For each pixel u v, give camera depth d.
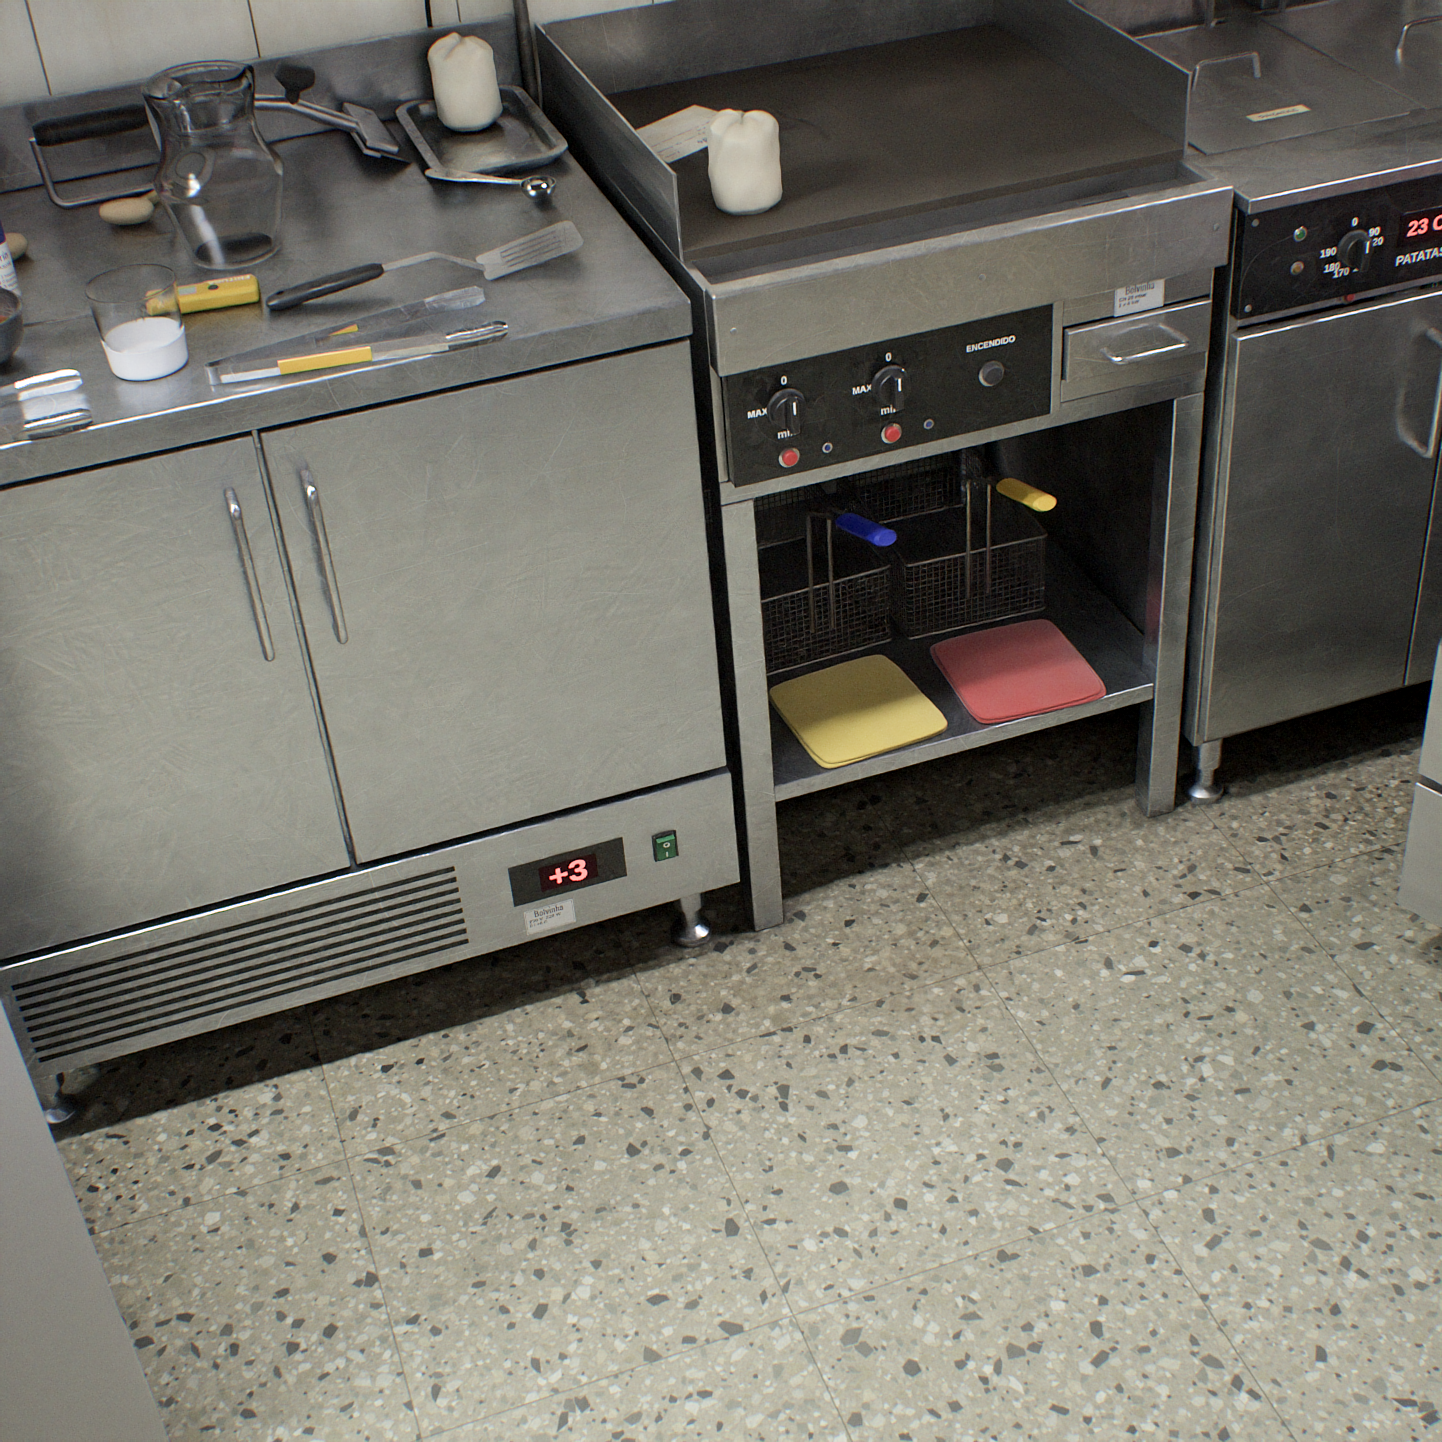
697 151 2.425
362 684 2.227
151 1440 2.011
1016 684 2.675
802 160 2.382
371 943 2.422
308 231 2.314
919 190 2.289
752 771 2.524
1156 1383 2.092
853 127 2.454
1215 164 2.343
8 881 2.214
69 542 2.027
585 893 2.488
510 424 2.116
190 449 2.017
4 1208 1.773
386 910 2.401
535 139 2.488
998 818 2.823
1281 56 2.597
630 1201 2.329
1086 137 2.380
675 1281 2.235
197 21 2.480
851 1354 2.145
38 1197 1.791
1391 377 2.467
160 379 2.041
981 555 2.745
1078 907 2.669
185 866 2.279
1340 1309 2.147
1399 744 2.892
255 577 2.072
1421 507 2.598
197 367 2.057
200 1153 2.430
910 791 2.883
